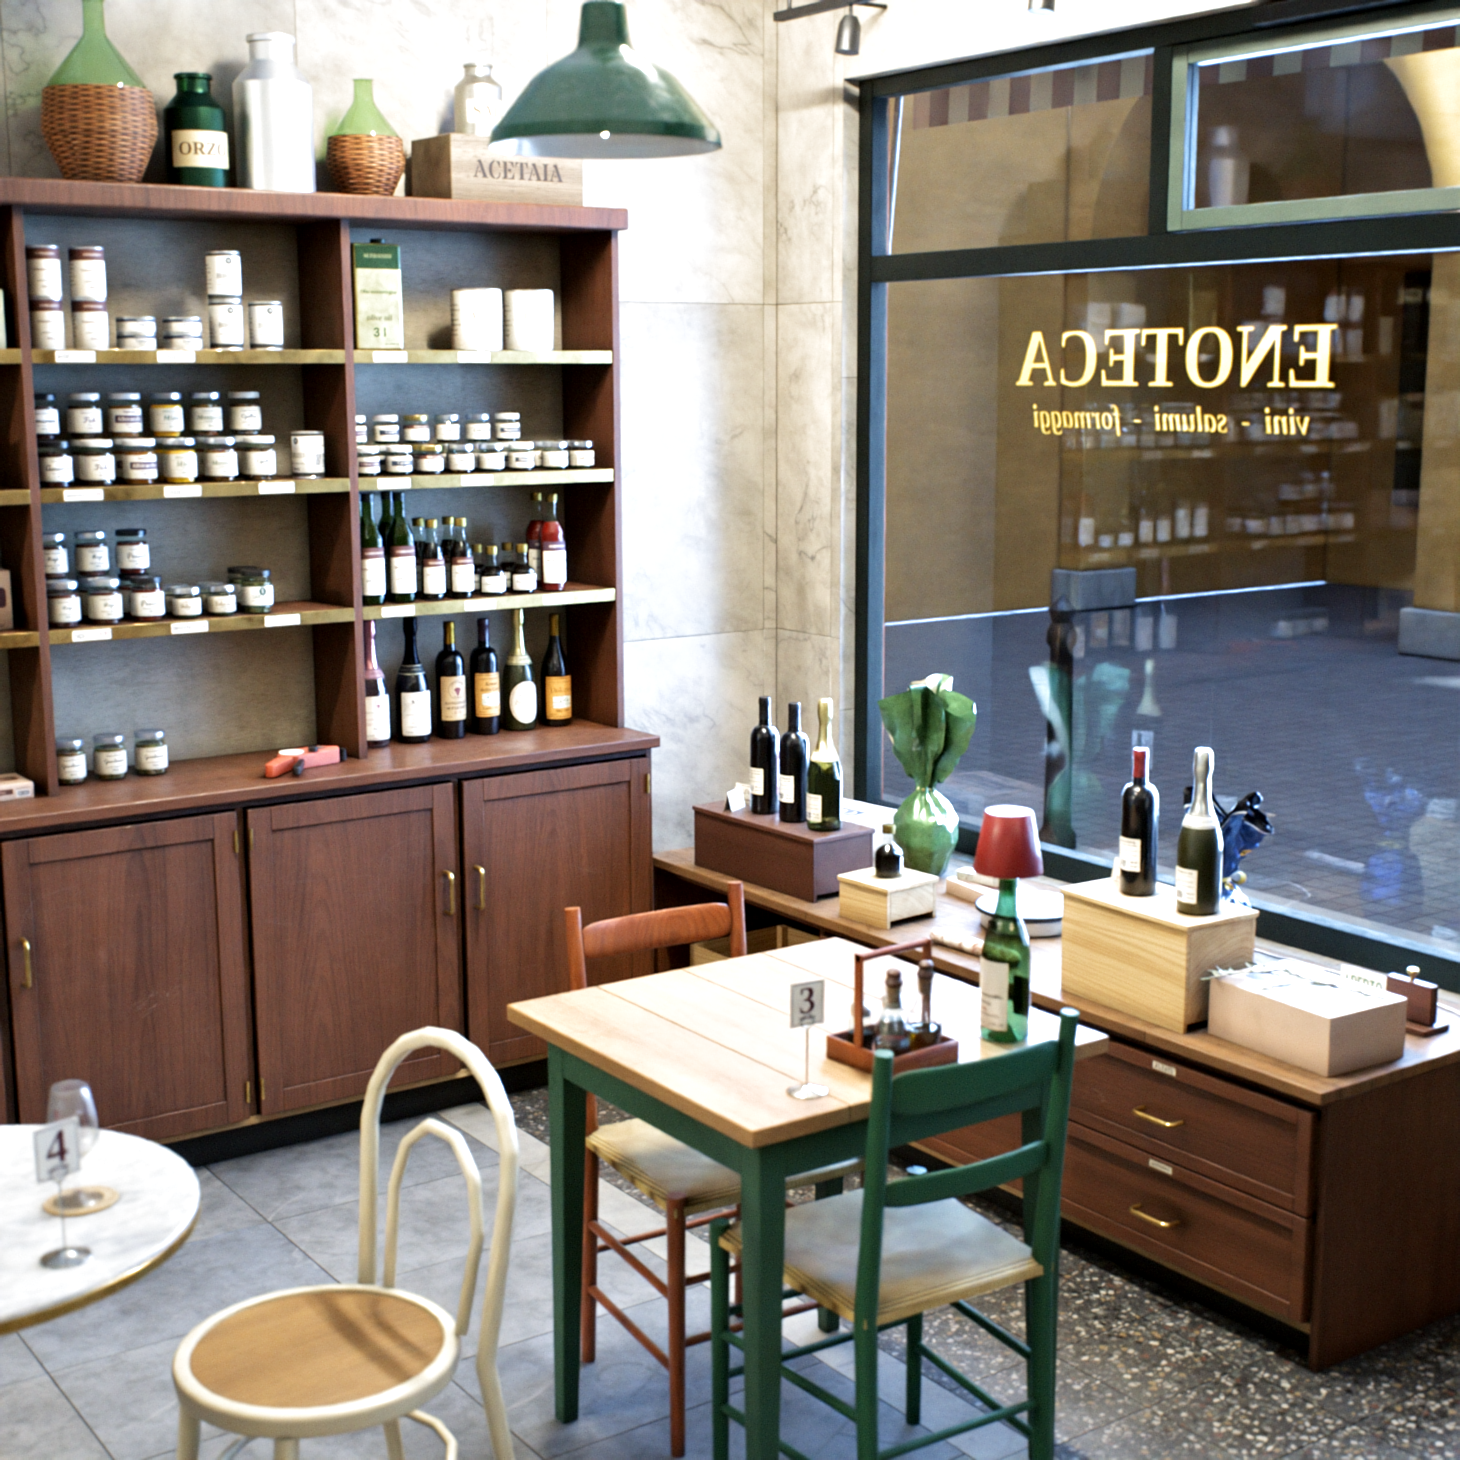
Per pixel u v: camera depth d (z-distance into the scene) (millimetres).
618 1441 3500
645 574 5631
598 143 3081
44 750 4478
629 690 5655
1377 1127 3728
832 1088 3050
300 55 4854
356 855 4777
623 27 2877
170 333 4538
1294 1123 3682
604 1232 3664
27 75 4500
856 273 5531
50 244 4566
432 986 4946
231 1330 2926
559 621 5337
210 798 4532
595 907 5190
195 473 4605
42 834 4745
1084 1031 3308
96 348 4428
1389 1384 3687
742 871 5134
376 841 4802
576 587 5298
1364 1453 3454
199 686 4916
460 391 5208
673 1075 3108
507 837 5009
